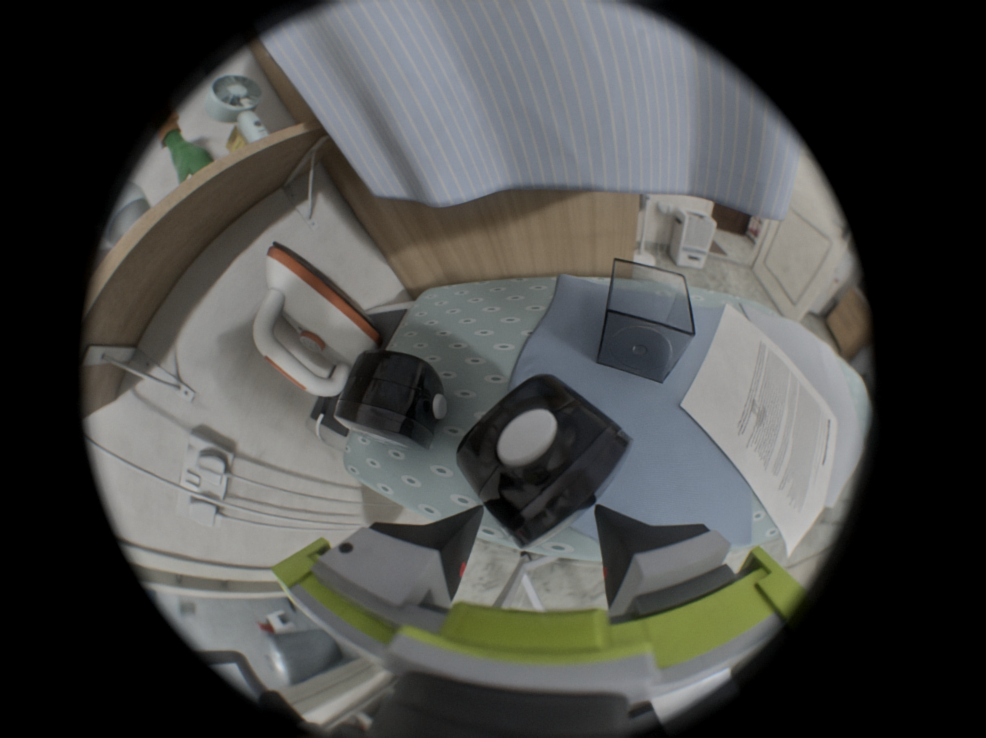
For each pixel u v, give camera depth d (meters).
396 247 0.466
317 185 0.276
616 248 0.323
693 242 0.977
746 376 0.115
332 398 0.330
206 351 0.158
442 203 0.155
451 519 0.092
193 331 0.132
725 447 0.102
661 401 0.156
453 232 0.404
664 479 0.122
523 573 0.521
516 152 0.124
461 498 0.177
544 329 0.244
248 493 0.205
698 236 0.909
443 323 0.310
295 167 0.174
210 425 0.161
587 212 0.287
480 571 0.730
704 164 0.055
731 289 0.903
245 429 0.226
